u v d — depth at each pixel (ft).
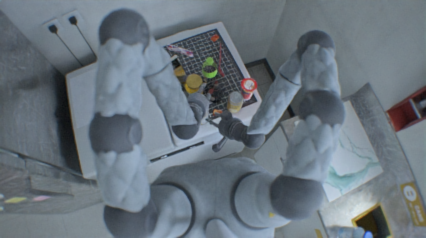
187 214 1.976
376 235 4.214
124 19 1.315
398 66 2.877
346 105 3.880
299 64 2.008
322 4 3.925
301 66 2.015
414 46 2.501
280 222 1.809
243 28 5.466
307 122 1.599
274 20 5.554
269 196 1.694
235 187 2.150
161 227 1.673
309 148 1.555
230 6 4.614
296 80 2.101
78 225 5.890
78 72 3.966
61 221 5.893
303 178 1.588
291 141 1.712
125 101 1.359
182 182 2.181
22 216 5.853
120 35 1.321
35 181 2.675
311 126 1.574
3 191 2.539
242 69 4.028
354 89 3.986
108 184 1.389
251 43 6.198
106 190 1.414
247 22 5.299
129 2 3.627
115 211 1.476
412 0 2.258
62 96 3.937
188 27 4.783
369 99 3.630
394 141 3.333
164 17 4.268
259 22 5.444
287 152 1.714
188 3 4.157
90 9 3.413
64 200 4.232
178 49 3.969
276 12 5.276
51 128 3.219
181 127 2.270
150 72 1.699
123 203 1.436
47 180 2.816
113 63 1.334
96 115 1.361
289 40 5.532
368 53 3.357
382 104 3.431
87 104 3.785
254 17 5.205
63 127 3.637
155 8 3.977
